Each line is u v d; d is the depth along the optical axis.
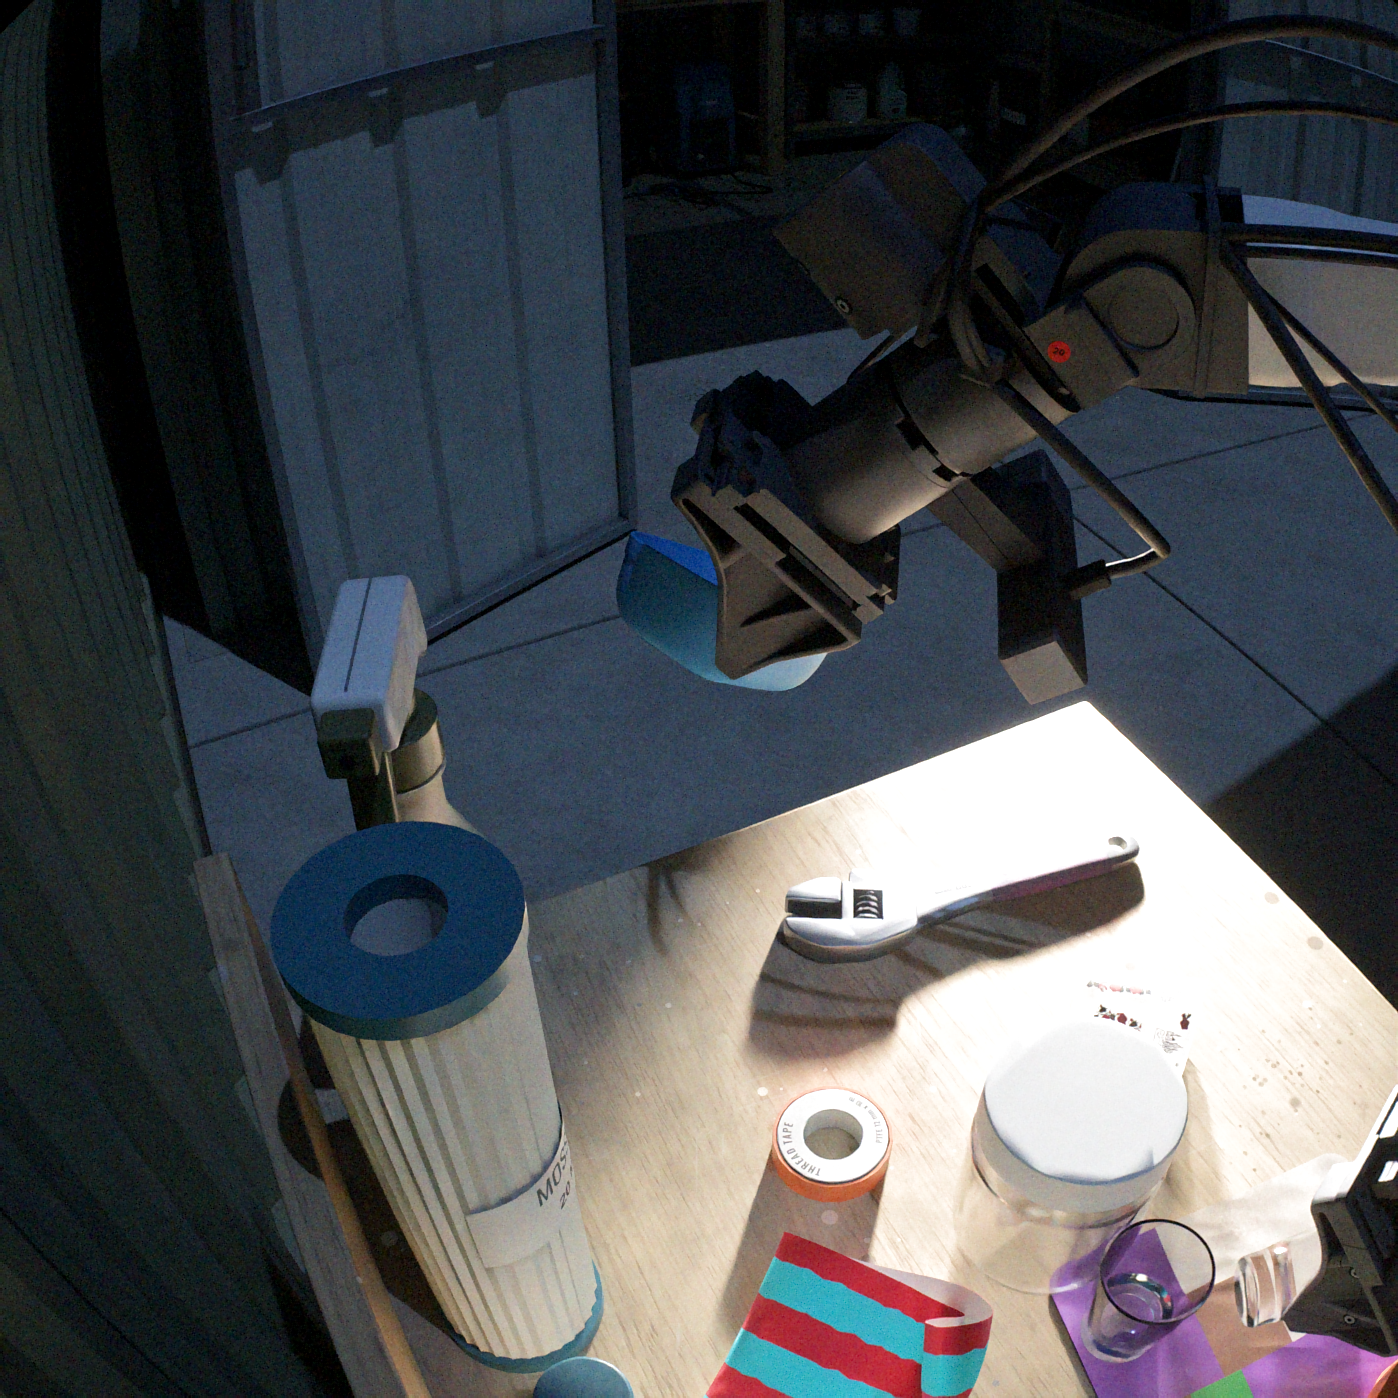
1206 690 2.136
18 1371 0.328
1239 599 2.351
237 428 2.077
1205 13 2.394
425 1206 0.364
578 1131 0.546
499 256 1.997
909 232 0.409
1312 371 0.350
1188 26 3.298
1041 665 0.474
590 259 2.128
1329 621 2.298
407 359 1.963
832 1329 0.429
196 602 2.368
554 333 2.152
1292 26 0.225
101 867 0.953
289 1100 0.442
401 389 1.971
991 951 0.622
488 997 0.306
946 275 0.402
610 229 2.104
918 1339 0.446
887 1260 0.494
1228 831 1.871
